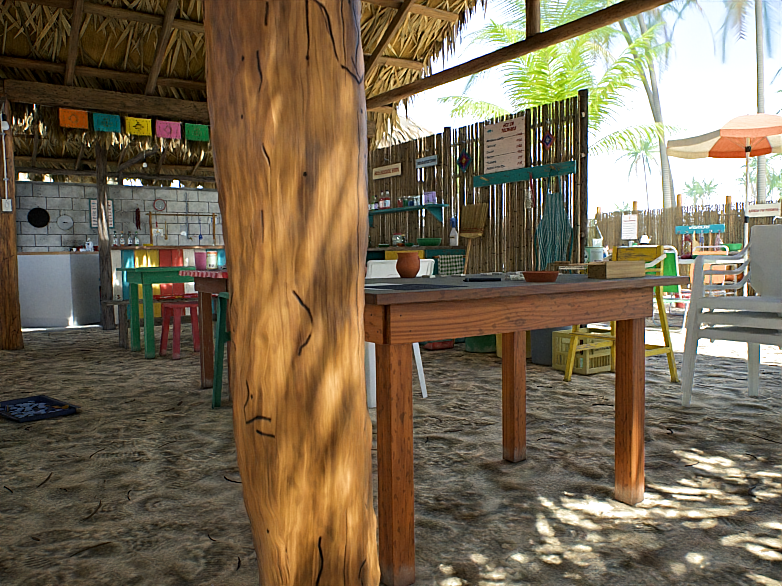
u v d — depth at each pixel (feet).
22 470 8.549
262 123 2.826
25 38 18.888
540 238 16.958
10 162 19.157
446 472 8.213
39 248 36.370
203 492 7.653
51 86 19.728
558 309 6.161
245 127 2.875
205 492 7.652
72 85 20.692
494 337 17.823
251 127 2.858
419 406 11.795
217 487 7.811
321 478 2.908
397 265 7.614
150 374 15.467
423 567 5.758
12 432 10.436
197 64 21.703
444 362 16.511
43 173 36.900
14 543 6.394
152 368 16.310
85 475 8.314
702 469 8.180
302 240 2.853
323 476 2.910
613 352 14.586
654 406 11.474
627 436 7.031
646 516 6.790
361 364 3.038
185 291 27.701
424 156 21.429
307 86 2.807
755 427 10.079
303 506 2.928
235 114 2.900
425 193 20.629
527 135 17.555
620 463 7.123
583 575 5.570
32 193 36.073
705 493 7.368
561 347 14.952
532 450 9.065
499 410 11.370
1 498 7.555
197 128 23.047
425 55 24.490
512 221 18.206
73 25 18.276
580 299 6.326
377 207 23.040
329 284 2.890
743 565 5.717
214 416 11.302
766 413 10.933
